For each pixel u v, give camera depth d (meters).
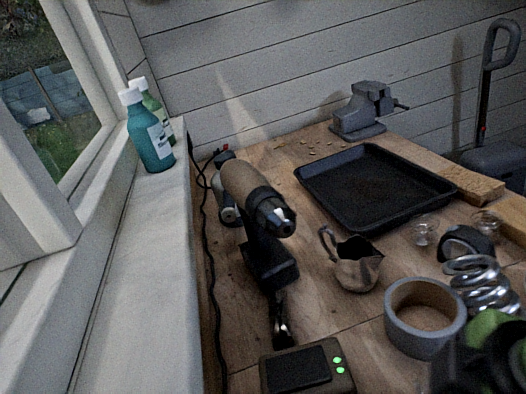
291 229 0.382
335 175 0.821
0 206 0.220
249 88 1.074
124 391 0.179
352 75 1.137
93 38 0.546
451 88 1.252
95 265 0.266
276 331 0.446
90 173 0.388
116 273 0.274
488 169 1.152
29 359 0.167
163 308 0.226
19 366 0.161
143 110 0.416
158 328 0.211
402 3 1.070
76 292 0.227
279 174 0.908
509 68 1.273
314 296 0.519
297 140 1.085
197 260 0.587
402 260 0.538
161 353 0.194
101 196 0.324
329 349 0.389
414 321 0.442
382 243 0.582
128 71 0.637
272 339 0.443
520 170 1.173
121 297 0.246
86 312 0.231
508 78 1.292
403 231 0.595
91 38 0.545
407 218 0.602
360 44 1.097
